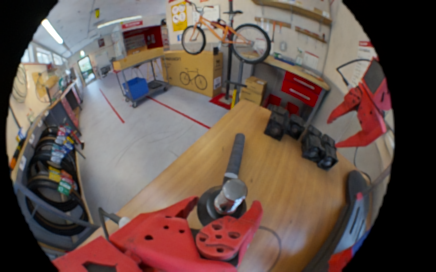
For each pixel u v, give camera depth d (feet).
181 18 5.360
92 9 2.866
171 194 0.494
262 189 0.482
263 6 2.560
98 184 3.242
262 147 0.655
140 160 4.076
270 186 0.486
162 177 0.555
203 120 5.498
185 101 6.788
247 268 0.238
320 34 1.726
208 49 6.063
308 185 0.442
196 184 0.528
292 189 0.452
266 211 0.406
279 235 0.313
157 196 0.485
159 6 10.931
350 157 0.744
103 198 2.898
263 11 2.764
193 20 5.074
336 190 0.351
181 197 0.485
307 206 0.366
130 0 5.295
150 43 24.155
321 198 0.364
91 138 5.037
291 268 0.168
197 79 6.800
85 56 14.215
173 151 4.338
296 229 0.306
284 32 2.922
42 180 0.734
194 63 6.152
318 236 0.225
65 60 9.559
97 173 3.569
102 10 4.226
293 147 0.634
